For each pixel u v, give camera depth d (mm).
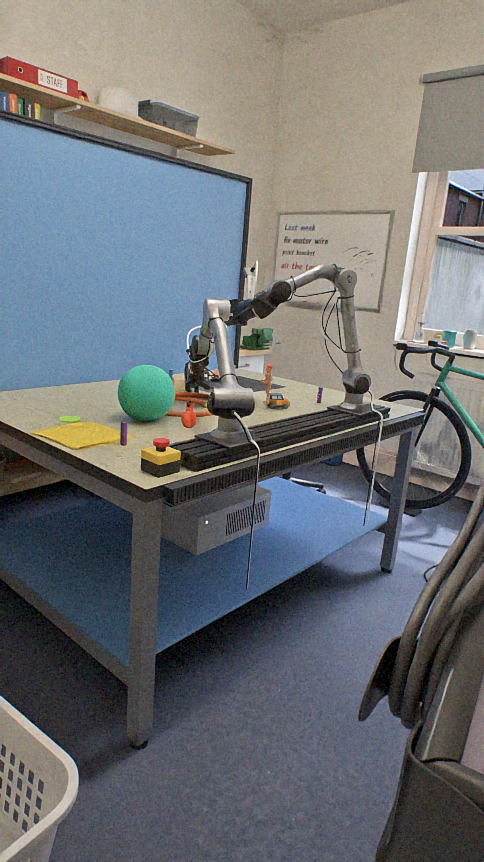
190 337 2672
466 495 3427
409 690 250
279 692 1708
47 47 2616
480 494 437
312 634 2001
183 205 2458
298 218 3906
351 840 1271
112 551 1988
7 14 2455
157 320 2499
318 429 1750
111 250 2243
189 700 1648
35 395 2021
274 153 3958
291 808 1337
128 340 2407
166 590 1773
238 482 1446
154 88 3100
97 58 2812
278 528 2276
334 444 1768
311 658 1873
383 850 199
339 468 3815
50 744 1147
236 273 2803
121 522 2218
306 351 4044
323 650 1919
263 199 3981
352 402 1965
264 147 3867
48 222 2023
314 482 3264
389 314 3591
